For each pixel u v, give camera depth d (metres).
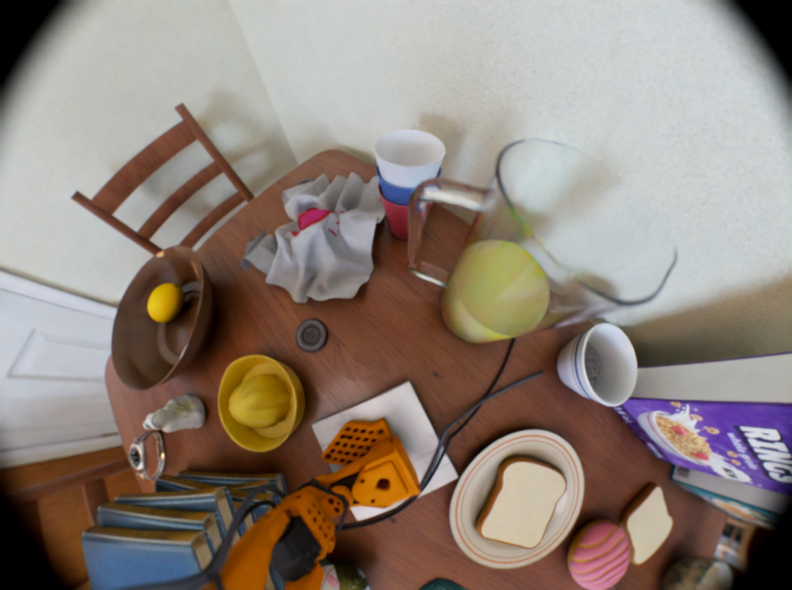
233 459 0.212
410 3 0.139
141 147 0.308
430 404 0.245
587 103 0.126
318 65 0.290
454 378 0.256
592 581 0.105
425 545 0.175
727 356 0.128
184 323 0.278
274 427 0.228
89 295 0.349
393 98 0.271
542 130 0.178
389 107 0.291
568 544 0.157
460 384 0.253
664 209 0.131
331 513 0.129
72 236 0.258
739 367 0.082
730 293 0.106
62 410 0.333
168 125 0.329
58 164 0.173
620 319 0.257
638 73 0.081
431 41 0.168
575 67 0.110
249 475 0.196
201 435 0.220
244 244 0.338
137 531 0.073
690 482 0.134
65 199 0.214
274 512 0.096
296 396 0.217
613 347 0.211
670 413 0.137
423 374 0.259
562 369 0.228
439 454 0.208
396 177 0.204
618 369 0.200
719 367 0.100
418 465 0.203
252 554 0.059
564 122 0.155
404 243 0.329
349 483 0.149
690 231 0.119
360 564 0.165
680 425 0.129
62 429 0.336
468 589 0.146
